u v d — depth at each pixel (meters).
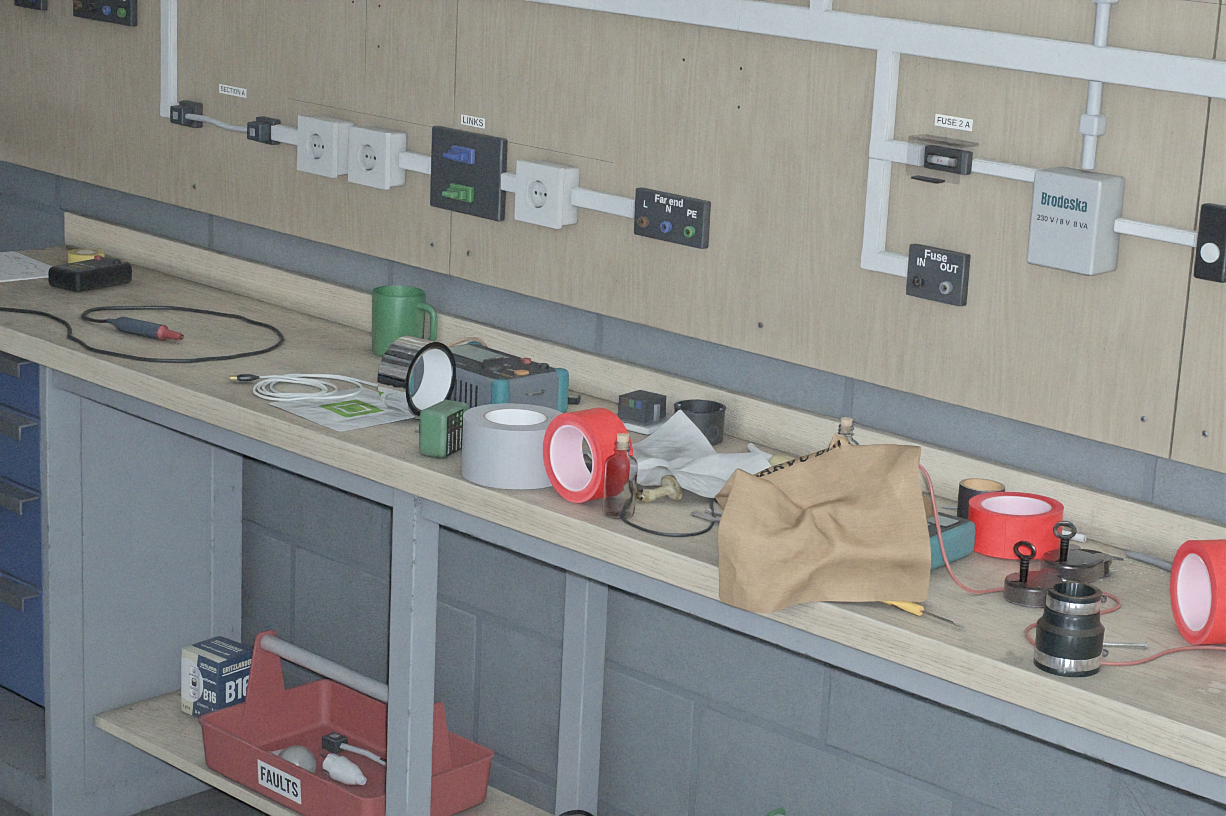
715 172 3.172
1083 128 2.747
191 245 4.036
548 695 3.619
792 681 3.275
